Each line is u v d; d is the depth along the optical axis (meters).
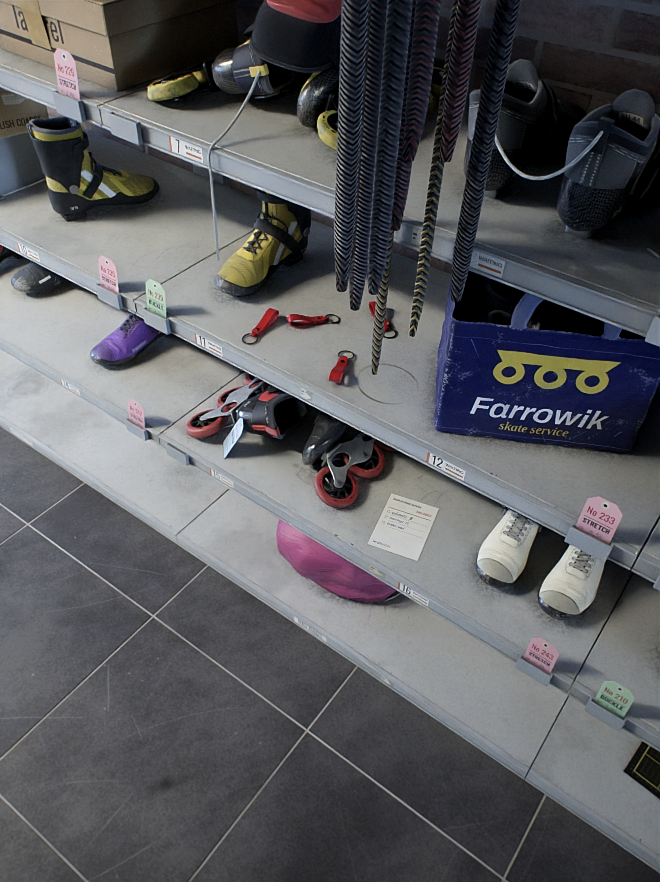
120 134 1.190
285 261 1.522
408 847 1.568
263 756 1.691
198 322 1.405
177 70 1.325
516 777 1.677
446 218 0.974
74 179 1.582
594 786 1.531
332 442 1.593
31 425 2.230
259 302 1.459
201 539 1.945
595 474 1.154
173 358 1.903
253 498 1.604
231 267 1.448
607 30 1.168
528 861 1.558
